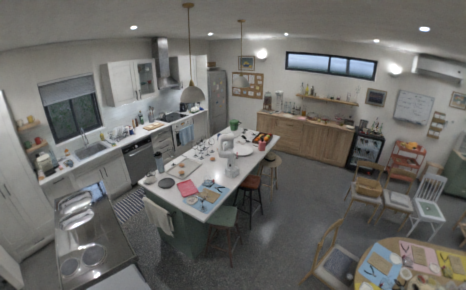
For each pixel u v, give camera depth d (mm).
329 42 3286
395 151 3280
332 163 3806
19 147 1459
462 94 2117
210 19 2020
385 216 2361
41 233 1742
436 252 1026
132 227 2355
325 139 3701
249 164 2237
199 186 1860
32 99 1831
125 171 2902
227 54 4620
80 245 1130
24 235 1540
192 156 2415
